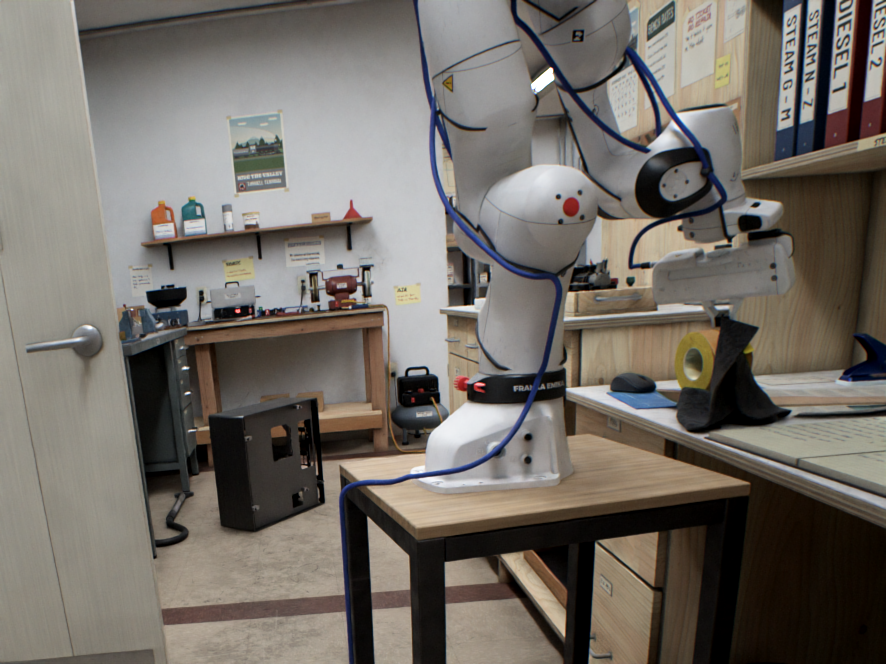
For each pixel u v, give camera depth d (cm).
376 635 237.2
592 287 176.2
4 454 166.0
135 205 499.3
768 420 115.6
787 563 133.6
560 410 100.0
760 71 143.8
